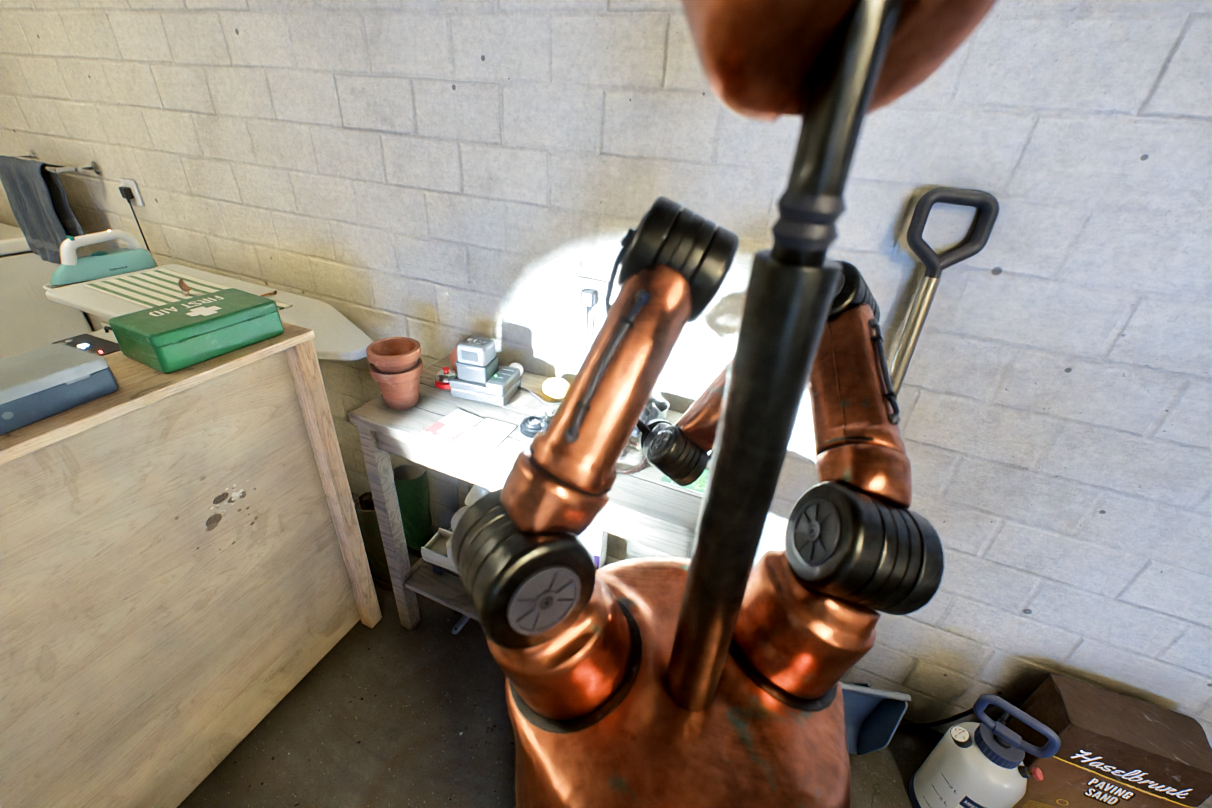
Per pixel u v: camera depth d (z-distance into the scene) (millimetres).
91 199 1931
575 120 1073
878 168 897
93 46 1561
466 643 1550
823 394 587
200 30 1368
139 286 1596
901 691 1396
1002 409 987
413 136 1247
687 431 710
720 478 366
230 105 1442
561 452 425
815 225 275
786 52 242
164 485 955
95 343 2069
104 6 1470
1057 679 1129
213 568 1086
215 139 1525
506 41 1059
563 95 1060
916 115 845
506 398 1251
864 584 466
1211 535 939
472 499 1610
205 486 1028
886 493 498
